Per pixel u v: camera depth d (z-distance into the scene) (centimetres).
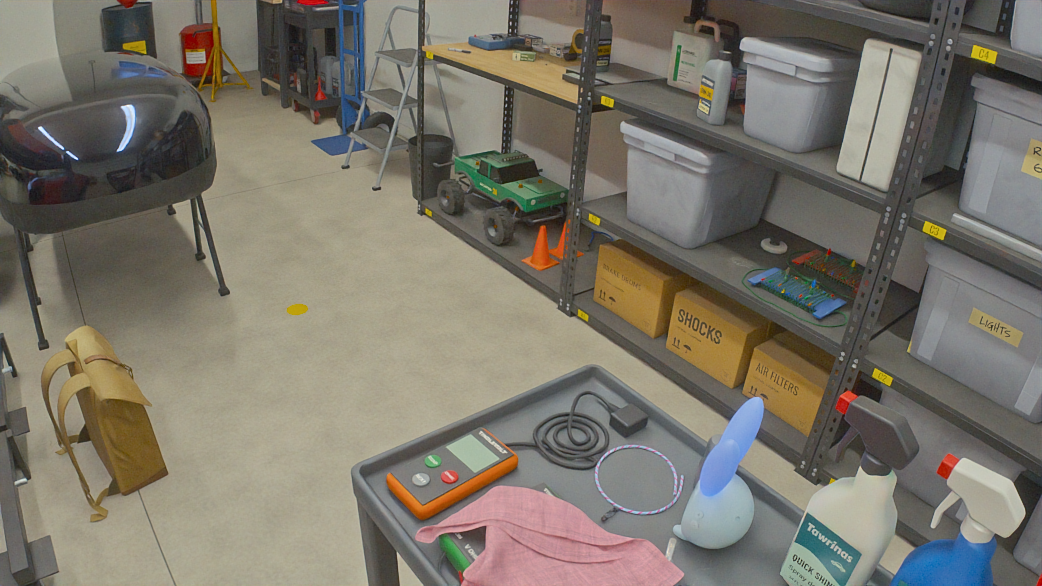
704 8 267.3
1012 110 150.3
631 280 273.2
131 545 173.6
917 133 161.3
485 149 418.6
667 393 254.4
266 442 216.2
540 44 346.0
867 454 68.0
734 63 258.6
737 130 216.6
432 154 375.4
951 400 175.5
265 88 574.8
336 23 483.9
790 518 87.8
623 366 267.5
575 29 331.0
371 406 236.5
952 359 182.5
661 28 290.3
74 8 525.5
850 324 192.1
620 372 263.9
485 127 412.4
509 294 308.8
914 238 228.2
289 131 492.4
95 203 194.3
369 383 247.3
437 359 263.1
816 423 210.3
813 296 214.3
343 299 295.5
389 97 404.0
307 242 339.7
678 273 265.4
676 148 228.4
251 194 388.2
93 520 177.7
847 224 248.1
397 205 385.4
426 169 380.2
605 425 103.5
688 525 80.8
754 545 84.6
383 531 84.0
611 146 334.8
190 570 169.8
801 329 206.6
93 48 553.1
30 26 383.9
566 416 104.8
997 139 156.9
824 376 222.5
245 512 190.1
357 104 483.7
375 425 228.2
